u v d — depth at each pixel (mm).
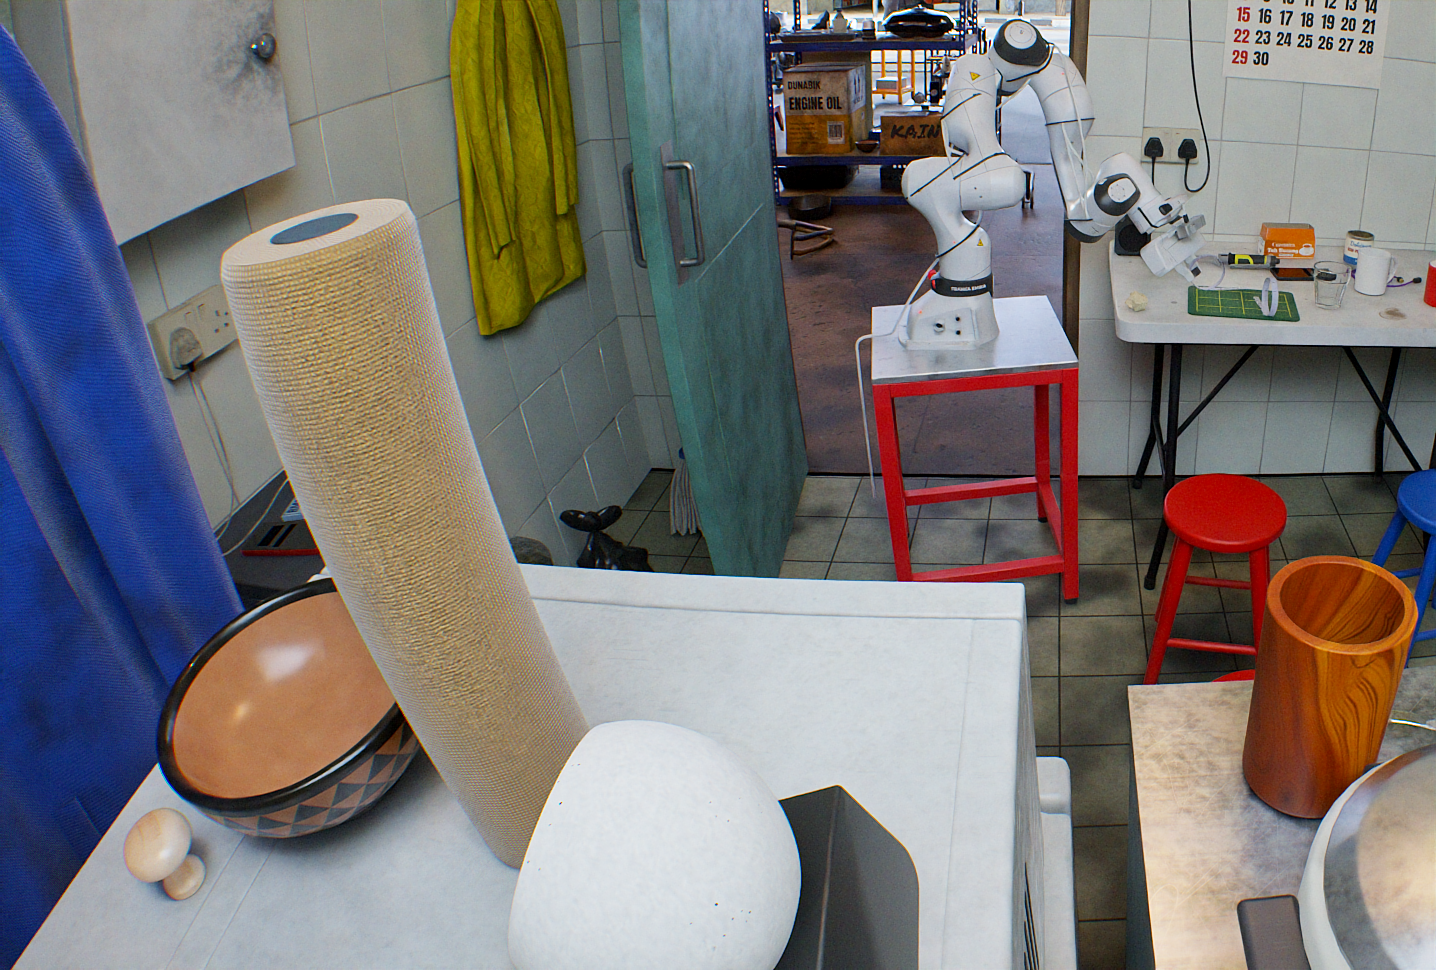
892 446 1702
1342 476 2685
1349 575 590
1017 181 1700
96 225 255
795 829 254
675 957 172
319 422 164
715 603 411
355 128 1063
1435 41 2159
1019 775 366
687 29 1357
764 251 1976
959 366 1705
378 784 224
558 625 371
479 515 218
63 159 224
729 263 1682
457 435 209
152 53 530
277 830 186
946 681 385
